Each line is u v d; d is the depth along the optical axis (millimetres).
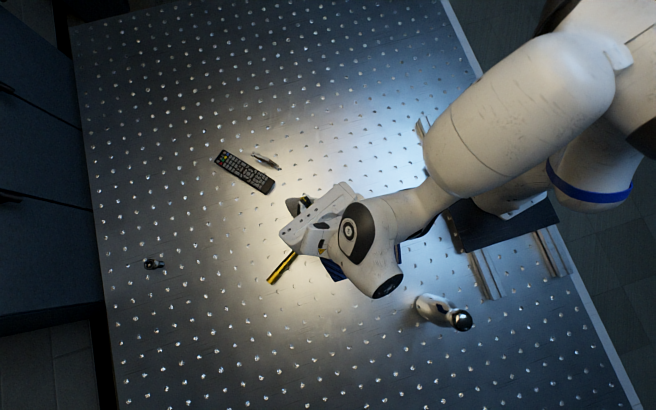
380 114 987
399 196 543
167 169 940
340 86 1009
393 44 1048
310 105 993
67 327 1367
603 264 1666
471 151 300
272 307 850
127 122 975
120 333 832
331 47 1043
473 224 860
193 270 871
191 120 978
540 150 276
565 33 257
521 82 256
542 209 871
